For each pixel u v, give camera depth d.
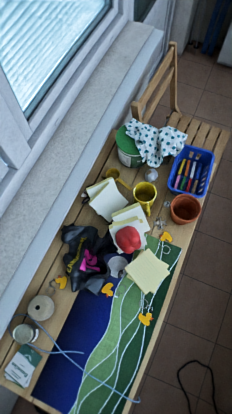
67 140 0.955
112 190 0.896
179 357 1.427
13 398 1.289
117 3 1.082
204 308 1.521
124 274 0.875
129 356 0.784
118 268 0.884
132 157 0.945
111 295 0.849
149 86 1.081
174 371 1.401
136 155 0.932
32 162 0.902
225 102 2.092
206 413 1.322
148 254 0.840
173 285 0.859
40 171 0.909
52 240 0.846
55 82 0.909
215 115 2.044
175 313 1.516
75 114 0.999
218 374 1.385
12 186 0.843
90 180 1.015
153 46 1.149
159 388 1.371
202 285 1.570
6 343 0.806
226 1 1.934
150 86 1.082
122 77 1.064
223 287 1.561
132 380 0.758
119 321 0.821
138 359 0.780
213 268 1.606
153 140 0.917
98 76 1.070
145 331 0.808
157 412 1.328
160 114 2.062
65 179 0.895
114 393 0.745
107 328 0.813
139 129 0.921
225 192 1.794
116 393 0.745
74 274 0.824
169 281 0.863
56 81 0.910
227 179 1.831
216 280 1.578
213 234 1.686
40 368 0.777
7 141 0.736
